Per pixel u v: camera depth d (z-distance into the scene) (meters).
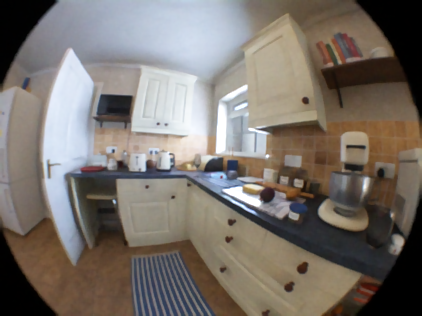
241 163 1.367
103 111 1.130
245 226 0.506
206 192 0.804
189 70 1.635
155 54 1.194
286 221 0.353
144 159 1.116
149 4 0.444
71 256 0.443
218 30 0.837
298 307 0.154
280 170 0.922
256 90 0.771
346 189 0.227
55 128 0.501
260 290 0.335
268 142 1.042
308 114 0.462
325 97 0.545
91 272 0.484
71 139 0.768
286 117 0.582
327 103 0.540
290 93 0.542
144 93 1.196
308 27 0.441
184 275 0.794
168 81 1.308
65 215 0.575
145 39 0.892
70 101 0.636
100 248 0.824
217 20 0.704
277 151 0.955
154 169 1.359
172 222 1.197
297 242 0.257
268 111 0.693
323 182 0.588
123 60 1.170
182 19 0.688
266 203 0.499
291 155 0.826
